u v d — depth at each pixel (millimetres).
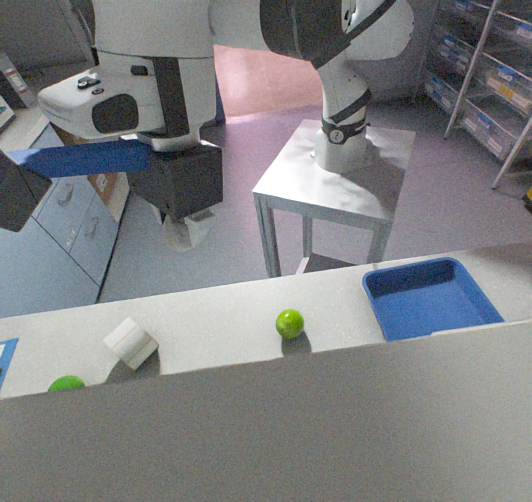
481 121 2076
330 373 79
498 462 64
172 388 81
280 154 972
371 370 79
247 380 80
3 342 638
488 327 83
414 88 2843
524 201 1963
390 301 610
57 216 1446
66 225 1502
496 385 74
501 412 70
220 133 2959
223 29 259
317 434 71
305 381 78
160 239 2075
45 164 202
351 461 67
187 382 81
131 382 83
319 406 74
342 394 76
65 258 1460
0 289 1092
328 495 63
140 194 302
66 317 667
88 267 1631
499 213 1923
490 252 667
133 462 71
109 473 70
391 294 620
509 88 1885
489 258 657
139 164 255
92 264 1671
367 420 71
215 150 273
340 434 70
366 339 567
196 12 209
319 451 68
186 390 80
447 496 61
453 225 1896
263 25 239
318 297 636
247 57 4333
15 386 576
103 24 202
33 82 1716
